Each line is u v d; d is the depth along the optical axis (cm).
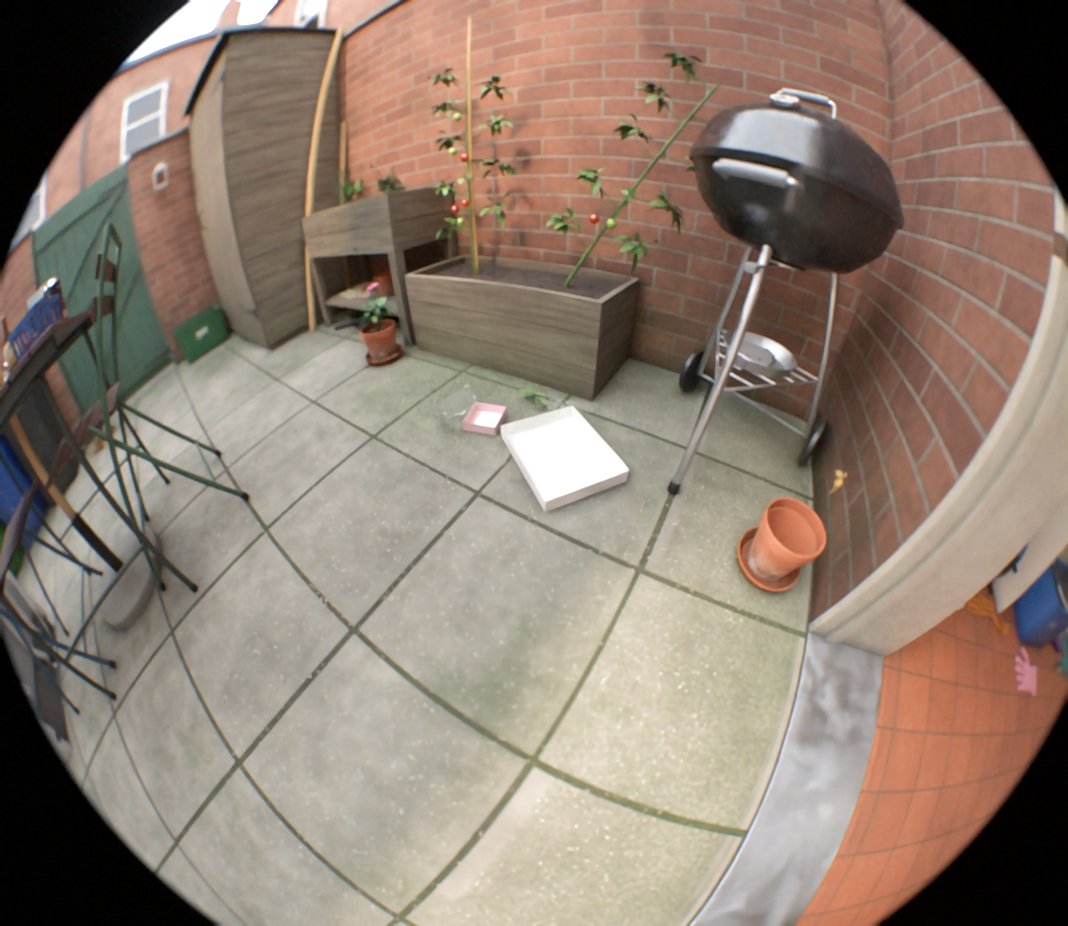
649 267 106.7
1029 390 10.8
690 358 105.0
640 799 35.5
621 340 115.4
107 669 25.4
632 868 25.7
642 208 94.4
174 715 29.6
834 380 87.5
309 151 109.6
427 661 53.3
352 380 121.9
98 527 56.8
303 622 55.3
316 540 70.2
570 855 28.5
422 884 21.9
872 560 42.0
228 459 89.1
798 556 52.3
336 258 161.5
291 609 56.9
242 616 53.1
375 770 37.1
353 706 45.0
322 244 128.6
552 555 70.6
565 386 111.8
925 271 34.9
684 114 66.4
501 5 52.1
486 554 70.5
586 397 110.2
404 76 85.9
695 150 46.0
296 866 16.9
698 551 70.5
